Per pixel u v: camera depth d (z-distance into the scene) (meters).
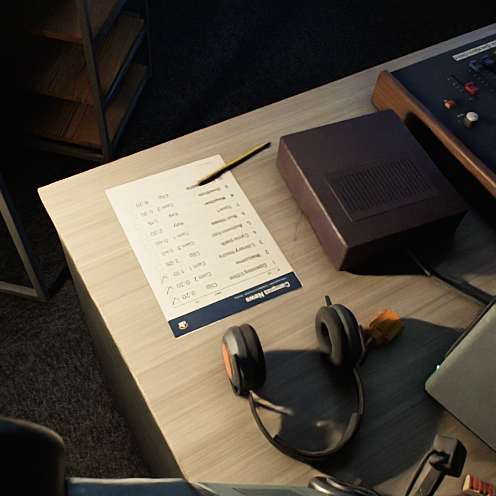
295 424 0.784
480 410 0.738
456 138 0.998
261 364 0.752
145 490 0.244
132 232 0.934
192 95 2.209
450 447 0.479
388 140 0.987
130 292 0.876
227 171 1.019
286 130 1.084
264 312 0.873
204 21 2.459
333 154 0.960
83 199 0.964
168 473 1.016
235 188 0.999
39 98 2.052
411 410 0.807
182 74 2.269
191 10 2.494
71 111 2.029
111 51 1.924
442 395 0.781
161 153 1.031
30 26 1.622
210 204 0.976
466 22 2.588
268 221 0.966
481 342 0.662
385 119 1.014
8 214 1.348
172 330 0.846
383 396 0.815
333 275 0.918
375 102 1.125
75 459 1.463
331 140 0.977
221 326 0.856
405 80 1.084
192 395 0.796
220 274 0.903
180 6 2.504
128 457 1.475
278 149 0.993
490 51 1.149
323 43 2.436
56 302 1.696
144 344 0.832
